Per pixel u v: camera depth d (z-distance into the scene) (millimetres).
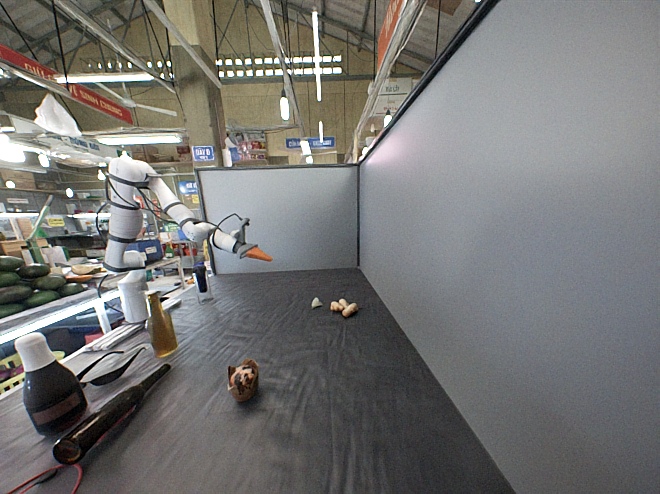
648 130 167
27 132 2802
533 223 261
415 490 309
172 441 389
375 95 1919
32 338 381
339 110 4938
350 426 404
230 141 2000
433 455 351
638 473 181
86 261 1953
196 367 577
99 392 506
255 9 4442
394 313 798
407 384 495
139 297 795
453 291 428
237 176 1342
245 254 708
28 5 3679
